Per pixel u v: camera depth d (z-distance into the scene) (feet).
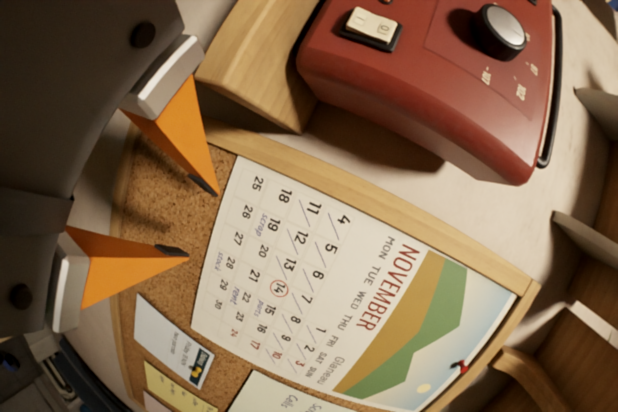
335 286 0.665
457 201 0.597
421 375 0.661
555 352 0.450
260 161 0.635
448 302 0.607
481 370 0.591
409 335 0.646
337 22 0.286
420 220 0.575
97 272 0.179
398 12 0.259
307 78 0.363
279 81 0.369
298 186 0.639
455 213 0.603
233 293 0.732
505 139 0.264
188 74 0.184
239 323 0.750
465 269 0.582
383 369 0.683
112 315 0.950
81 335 1.337
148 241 0.799
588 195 0.436
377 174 0.635
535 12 0.165
